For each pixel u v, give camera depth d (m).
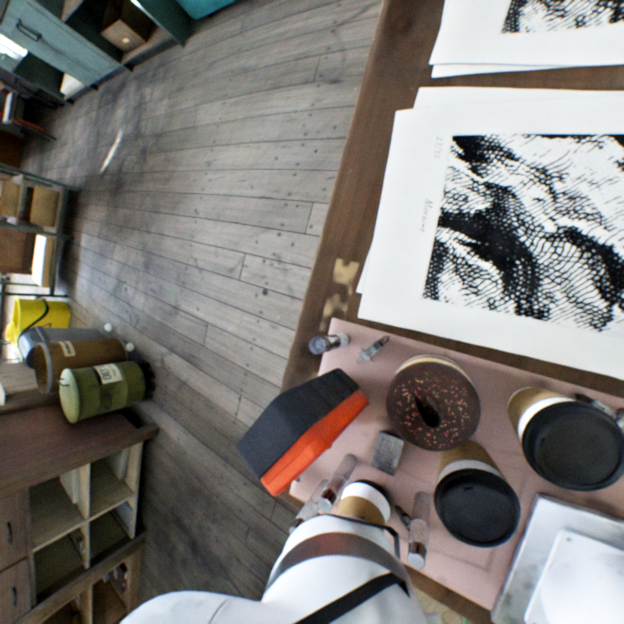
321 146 1.021
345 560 0.095
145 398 1.595
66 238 2.487
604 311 0.205
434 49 0.270
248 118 1.216
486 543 0.169
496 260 0.251
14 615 1.074
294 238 1.090
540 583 0.212
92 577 1.467
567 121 0.212
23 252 2.946
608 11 0.191
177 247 1.494
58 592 1.248
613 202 0.198
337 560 0.095
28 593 1.107
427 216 0.284
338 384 0.274
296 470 0.192
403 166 0.295
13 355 3.325
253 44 1.203
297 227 1.082
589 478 0.141
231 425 1.289
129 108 1.844
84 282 2.217
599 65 0.198
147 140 1.687
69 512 1.328
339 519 0.153
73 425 1.434
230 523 1.314
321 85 1.014
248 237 1.218
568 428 0.148
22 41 1.620
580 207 0.212
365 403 0.281
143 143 1.714
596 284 0.208
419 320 0.290
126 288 1.807
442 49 0.265
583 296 0.214
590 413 0.143
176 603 0.071
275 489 0.202
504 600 0.229
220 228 1.312
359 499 0.285
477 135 0.254
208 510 1.401
